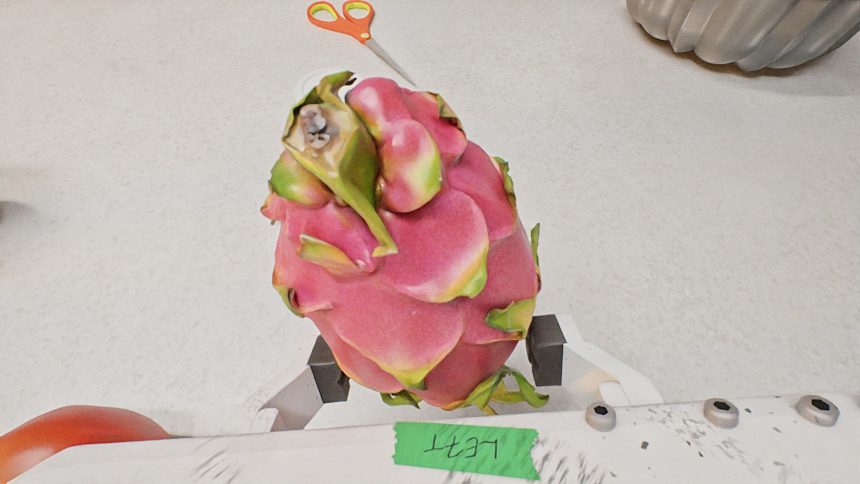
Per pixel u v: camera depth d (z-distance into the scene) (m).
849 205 0.334
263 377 0.237
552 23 0.487
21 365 0.235
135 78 0.395
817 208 0.330
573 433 0.085
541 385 0.130
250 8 0.480
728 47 0.398
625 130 0.378
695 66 0.445
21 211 0.298
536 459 0.081
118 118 0.360
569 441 0.083
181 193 0.314
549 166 0.346
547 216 0.315
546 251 0.296
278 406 0.118
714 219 0.319
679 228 0.313
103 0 0.478
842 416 0.081
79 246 0.283
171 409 0.225
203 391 0.231
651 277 0.286
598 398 0.104
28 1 0.470
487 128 0.372
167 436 0.191
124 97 0.377
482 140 0.362
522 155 0.353
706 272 0.290
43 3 0.469
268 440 0.093
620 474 0.076
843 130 0.390
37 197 0.306
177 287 0.268
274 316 0.259
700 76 0.434
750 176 0.349
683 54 0.458
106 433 0.166
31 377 0.232
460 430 0.089
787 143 0.376
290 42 0.442
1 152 0.331
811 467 0.073
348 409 0.228
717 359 0.253
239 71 0.408
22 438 0.156
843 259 0.302
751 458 0.076
